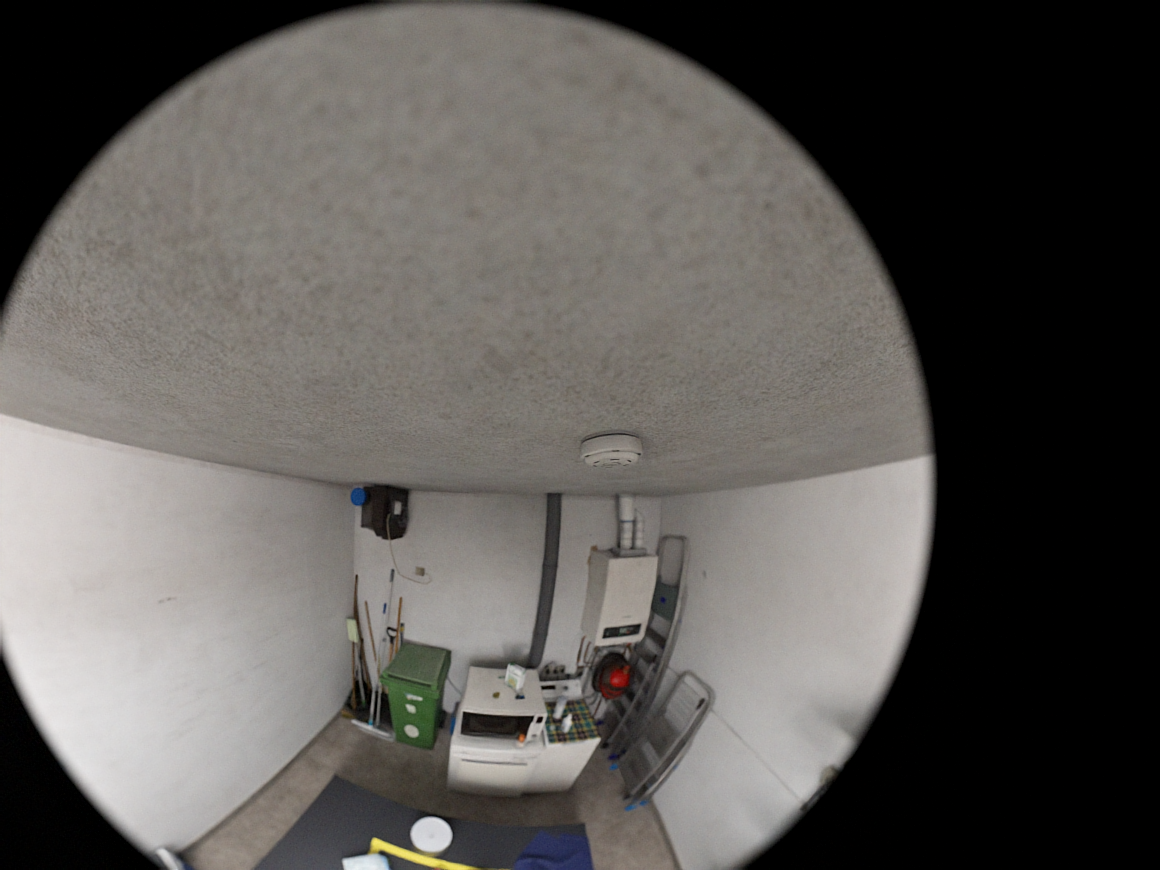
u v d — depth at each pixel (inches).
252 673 28.47
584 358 5.22
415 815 11.57
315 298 3.40
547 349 5.20
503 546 67.14
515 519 67.38
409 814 11.64
